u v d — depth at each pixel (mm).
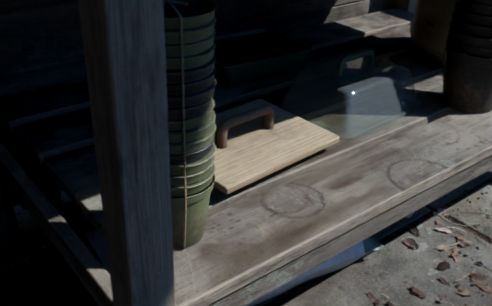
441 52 1237
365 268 1119
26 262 1097
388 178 848
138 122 461
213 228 724
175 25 534
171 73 556
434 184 871
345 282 1082
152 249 534
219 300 652
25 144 916
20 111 995
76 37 1128
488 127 1012
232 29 1374
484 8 954
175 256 676
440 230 1230
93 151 883
